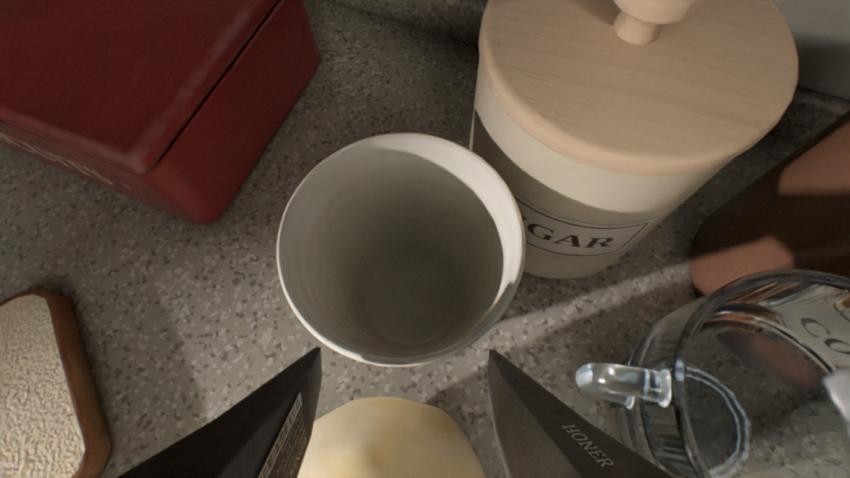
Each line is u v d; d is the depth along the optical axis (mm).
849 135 138
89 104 185
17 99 188
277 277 229
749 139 121
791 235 155
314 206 158
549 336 211
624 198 140
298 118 270
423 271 219
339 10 307
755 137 121
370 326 197
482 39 141
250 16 207
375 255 207
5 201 255
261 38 220
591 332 211
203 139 206
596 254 186
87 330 222
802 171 155
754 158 245
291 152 260
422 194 180
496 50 137
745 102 124
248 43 214
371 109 271
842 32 197
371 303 211
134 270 234
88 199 253
